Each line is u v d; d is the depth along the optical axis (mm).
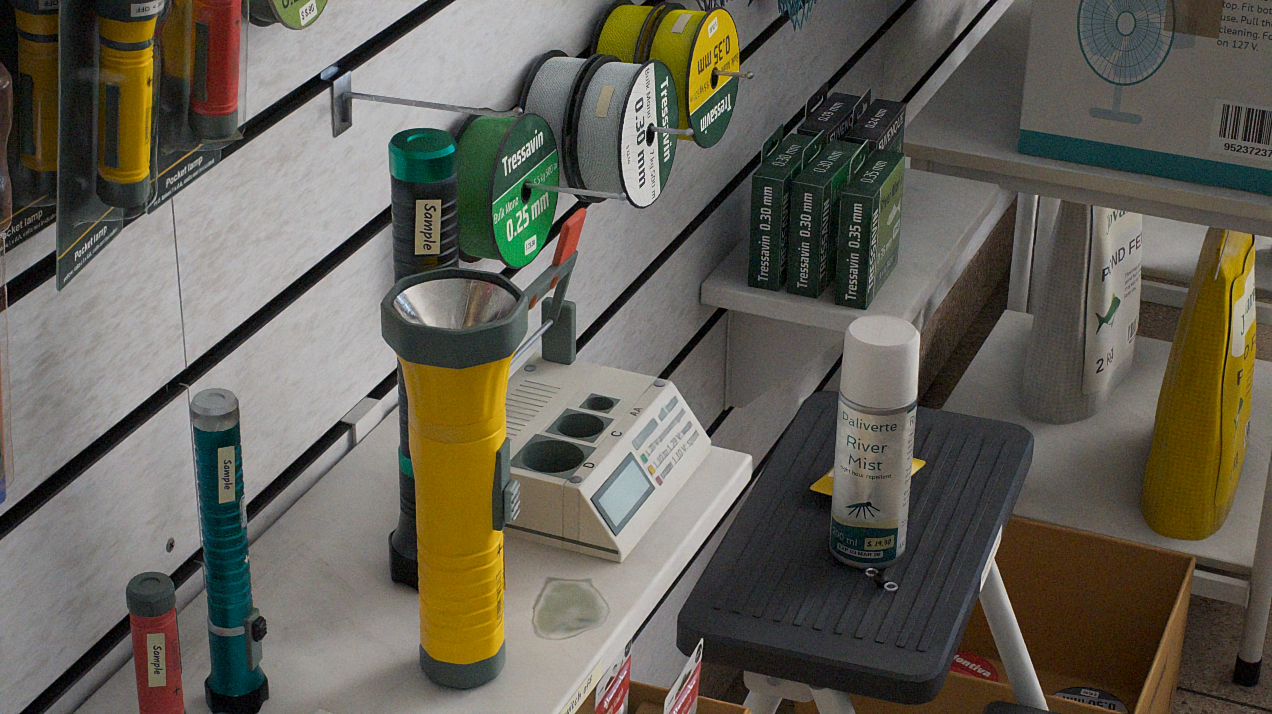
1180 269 2822
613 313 1817
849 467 1625
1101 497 2429
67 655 1202
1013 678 1924
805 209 1932
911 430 1618
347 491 1396
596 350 1798
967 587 1642
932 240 2066
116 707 1212
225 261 1267
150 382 1222
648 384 1428
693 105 1638
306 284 1362
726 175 1995
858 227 1917
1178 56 2109
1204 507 2350
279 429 1360
